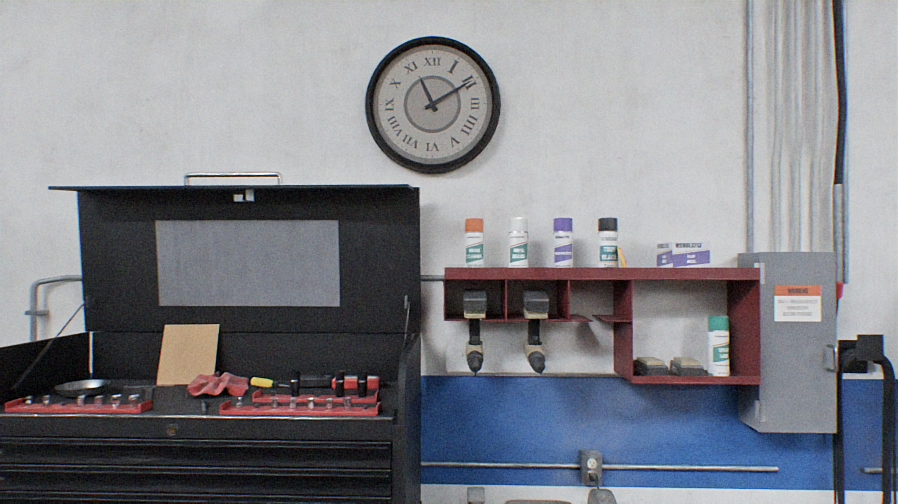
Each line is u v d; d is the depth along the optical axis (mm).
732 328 1830
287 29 1972
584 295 1889
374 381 1766
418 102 1915
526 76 1938
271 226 1875
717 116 1911
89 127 1998
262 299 1898
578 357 1889
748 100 1888
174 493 1402
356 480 1347
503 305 1785
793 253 1759
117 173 1993
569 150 1930
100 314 1929
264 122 1973
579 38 1931
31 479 1412
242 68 1978
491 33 1943
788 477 1894
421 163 1906
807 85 1900
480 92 1907
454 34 1948
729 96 1910
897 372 1882
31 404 1530
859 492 1884
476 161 1943
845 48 1873
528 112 1936
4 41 2013
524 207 1935
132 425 1405
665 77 1919
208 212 1884
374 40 1959
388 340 1889
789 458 1894
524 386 1931
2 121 2011
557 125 1932
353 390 1753
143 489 1401
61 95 2003
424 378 1945
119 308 1925
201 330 1901
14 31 2012
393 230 1864
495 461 1933
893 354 1883
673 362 1789
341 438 1384
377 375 1889
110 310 1927
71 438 1410
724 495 1902
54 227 2001
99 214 1899
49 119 2004
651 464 1899
